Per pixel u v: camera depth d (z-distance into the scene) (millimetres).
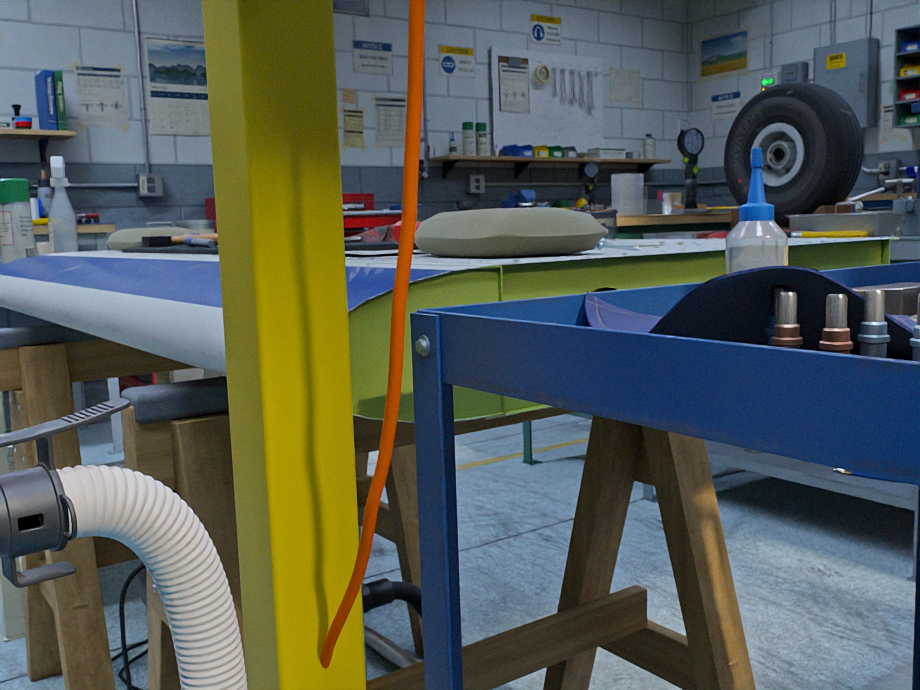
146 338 907
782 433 368
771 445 372
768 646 1858
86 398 4240
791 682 1713
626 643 1395
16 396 1551
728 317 468
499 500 2892
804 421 359
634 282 812
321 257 549
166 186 4371
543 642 1235
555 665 1505
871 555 2329
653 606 2067
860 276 866
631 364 432
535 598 2132
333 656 578
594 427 1371
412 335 583
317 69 537
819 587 2142
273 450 542
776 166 2783
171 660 1026
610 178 6057
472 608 2088
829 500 2784
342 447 569
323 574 569
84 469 346
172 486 909
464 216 842
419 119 430
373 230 1504
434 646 600
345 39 4851
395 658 1804
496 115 5430
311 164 540
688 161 3143
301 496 555
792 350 360
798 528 2546
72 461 1545
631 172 6165
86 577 1525
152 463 895
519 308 628
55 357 1558
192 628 375
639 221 2846
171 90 4339
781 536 2488
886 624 1939
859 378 338
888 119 5259
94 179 4179
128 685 1400
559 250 818
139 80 4238
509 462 3345
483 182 5387
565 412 1209
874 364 332
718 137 6243
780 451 369
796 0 5660
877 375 332
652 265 823
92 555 1536
